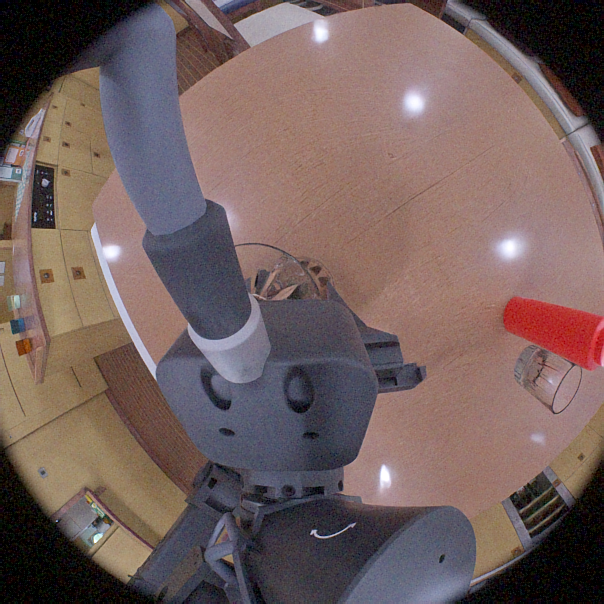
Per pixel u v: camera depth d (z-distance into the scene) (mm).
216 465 262
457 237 231
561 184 170
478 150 202
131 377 1426
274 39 210
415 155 223
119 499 913
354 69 208
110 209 307
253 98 239
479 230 223
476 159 206
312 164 246
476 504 281
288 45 211
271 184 257
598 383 183
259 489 78
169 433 1451
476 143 201
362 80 211
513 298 221
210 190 270
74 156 656
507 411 246
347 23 182
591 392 192
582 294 188
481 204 217
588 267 177
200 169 268
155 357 329
